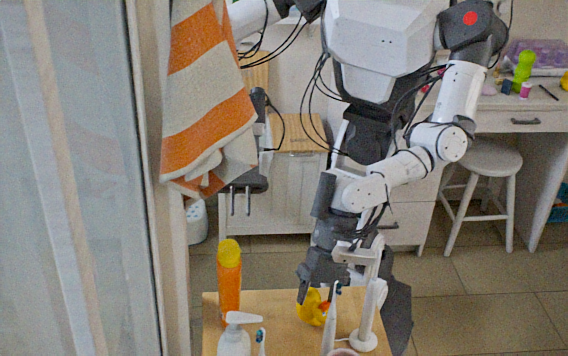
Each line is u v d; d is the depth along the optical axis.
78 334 0.584
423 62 1.413
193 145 1.021
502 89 2.353
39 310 1.258
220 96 1.014
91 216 1.131
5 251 1.157
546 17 2.581
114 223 1.146
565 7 2.563
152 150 1.070
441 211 3.041
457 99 1.351
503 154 2.664
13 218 1.114
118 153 1.057
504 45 1.423
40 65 0.427
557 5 2.554
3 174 1.057
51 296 1.238
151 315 1.260
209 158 1.060
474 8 1.332
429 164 1.342
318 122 2.617
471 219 2.703
